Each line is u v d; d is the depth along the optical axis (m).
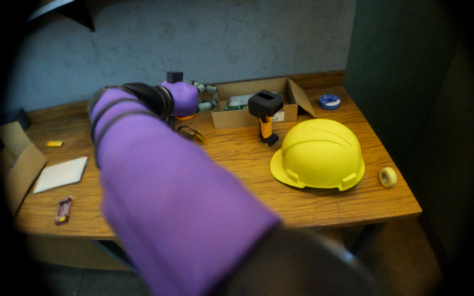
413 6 0.807
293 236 0.101
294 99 0.868
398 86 1.073
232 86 1.014
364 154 0.725
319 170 0.574
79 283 1.244
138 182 0.117
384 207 0.578
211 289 0.085
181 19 0.839
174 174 0.116
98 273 1.296
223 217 0.102
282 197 0.641
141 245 0.103
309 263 0.085
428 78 1.038
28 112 1.093
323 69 0.998
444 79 1.033
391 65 0.995
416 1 0.791
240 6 0.814
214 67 0.981
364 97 1.119
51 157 0.893
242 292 0.079
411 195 0.591
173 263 0.093
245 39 0.901
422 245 1.210
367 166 0.687
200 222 0.101
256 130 0.875
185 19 0.839
